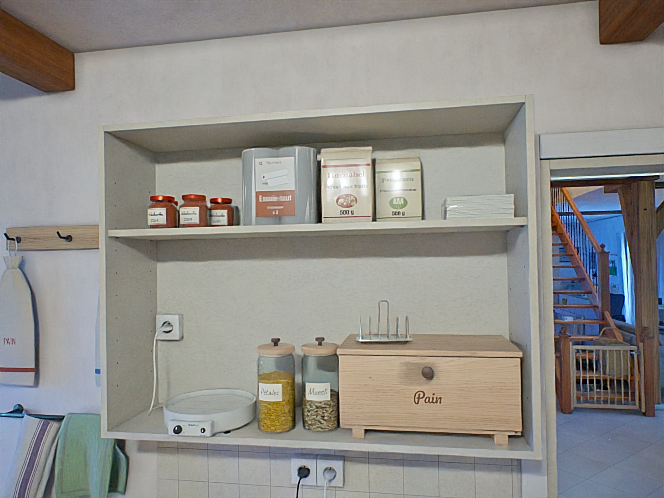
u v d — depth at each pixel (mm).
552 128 1411
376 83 1500
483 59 1446
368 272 1478
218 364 1558
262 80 1564
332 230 1247
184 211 1353
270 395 1277
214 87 1592
